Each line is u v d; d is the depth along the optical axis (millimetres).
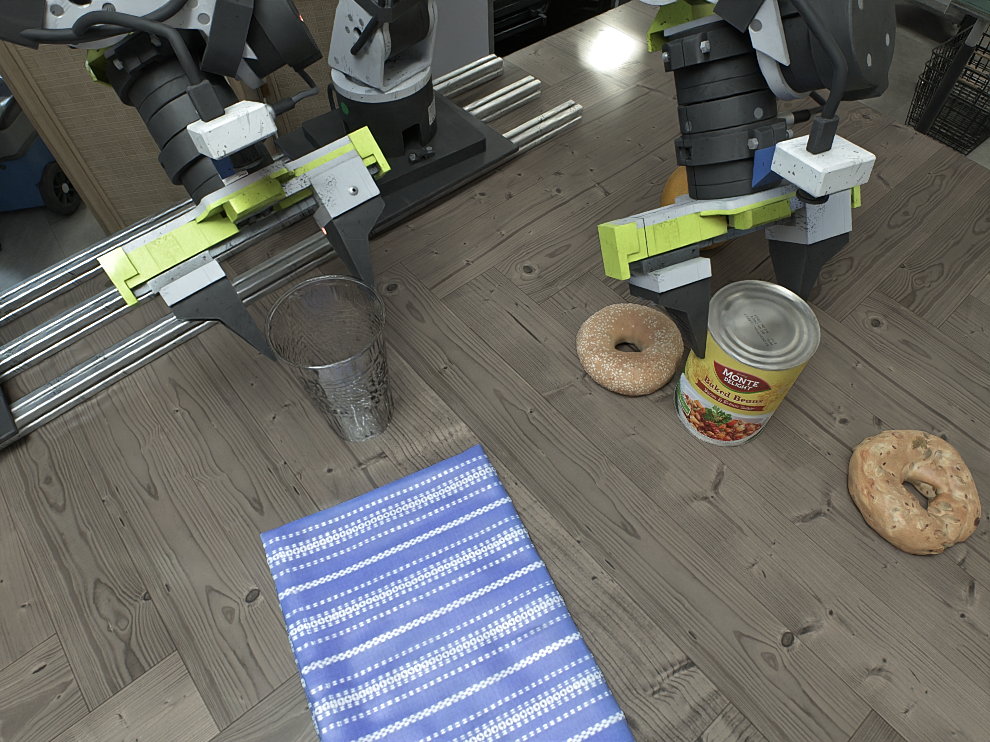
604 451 467
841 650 382
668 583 410
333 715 353
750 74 339
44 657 389
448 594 399
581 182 642
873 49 296
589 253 584
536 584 399
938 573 407
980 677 369
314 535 420
